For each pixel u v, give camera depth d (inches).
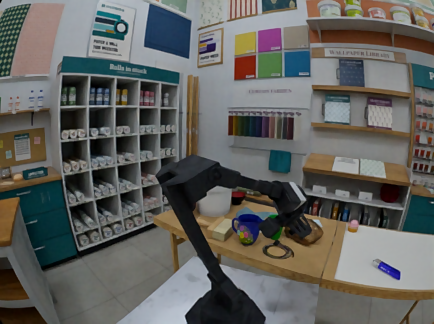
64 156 76.03
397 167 71.41
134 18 90.87
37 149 64.30
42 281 33.46
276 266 28.84
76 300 44.30
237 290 15.58
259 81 108.30
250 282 24.76
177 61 124.14
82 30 69.80
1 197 37.96
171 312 18.92
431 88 55.89
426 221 55.30
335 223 41.66
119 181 87.92
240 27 108.53
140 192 90.80
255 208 51.32
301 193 19.66
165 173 13.37
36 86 58.99
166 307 19.60
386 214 70.68
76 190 69.30
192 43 129.78
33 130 61.54
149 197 102.14
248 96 112.71
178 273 26.09
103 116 80.58
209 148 133.64
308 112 95.91
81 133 64.91
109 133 74.87
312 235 33.70
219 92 123.55
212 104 127.64
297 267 28.10
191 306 20.20
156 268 69.53
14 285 19.54
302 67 93.24
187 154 132.64
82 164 66.62
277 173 109.79
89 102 67.07
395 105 70.92
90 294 49.13
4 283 17.63
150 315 17.97
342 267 26.57
